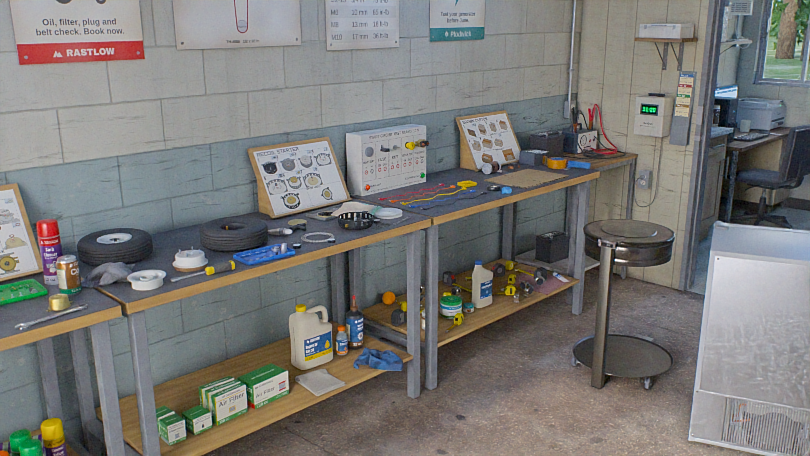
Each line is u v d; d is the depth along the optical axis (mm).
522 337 4171
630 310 4542
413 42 3902
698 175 4668
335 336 3646
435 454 3068
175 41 2962
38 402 2853
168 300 2432
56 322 2183
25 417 2828
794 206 6871
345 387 3165
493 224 4718
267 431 3242
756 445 3058
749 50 6873
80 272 2605
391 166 3781
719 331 2964
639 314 4481
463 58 4206
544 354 3962
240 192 3319
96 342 2331
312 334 3274
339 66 3580
